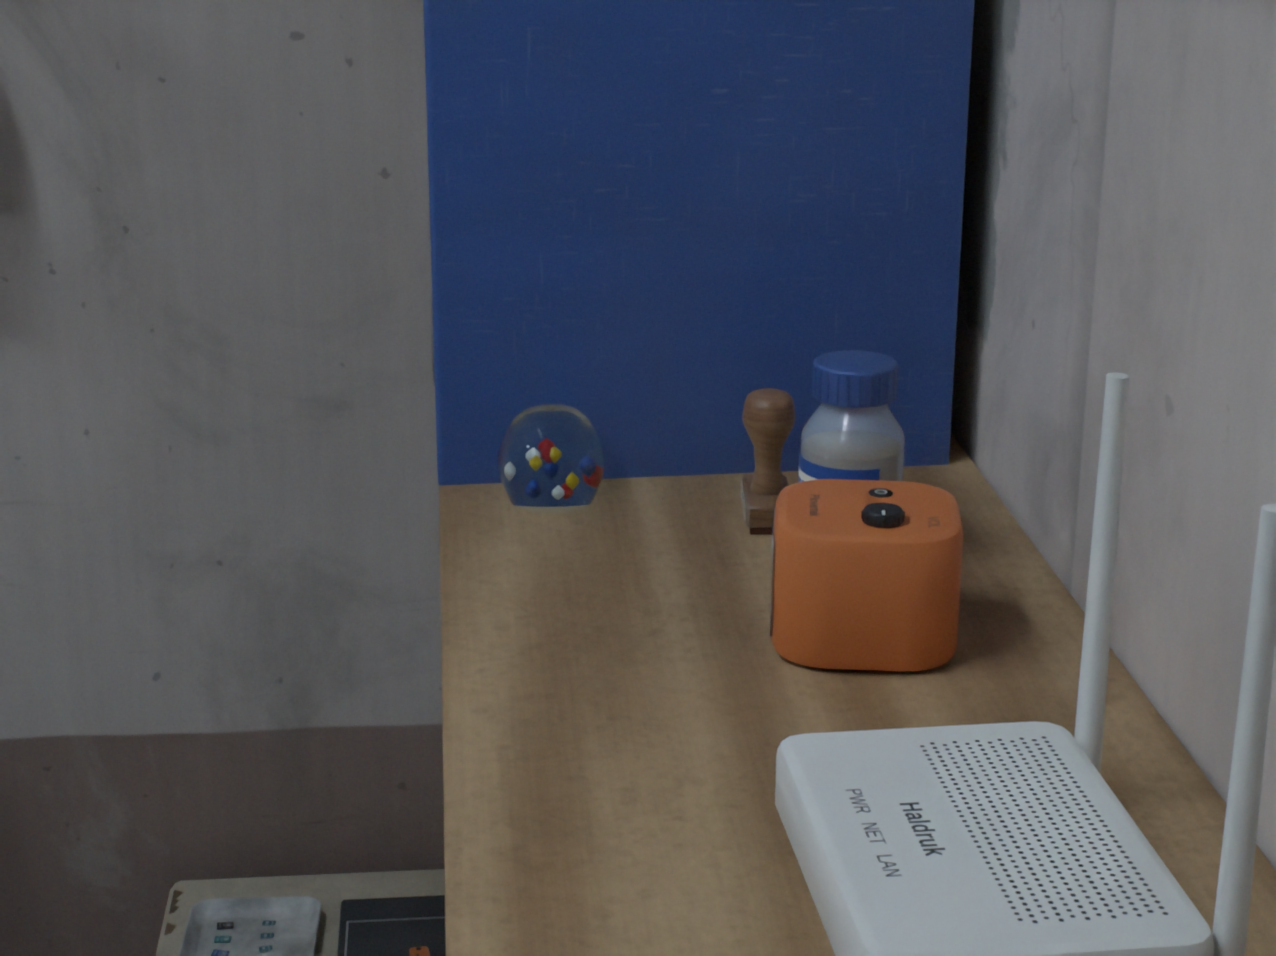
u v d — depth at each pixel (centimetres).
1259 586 65.1
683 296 115.5
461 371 115.2
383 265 192.6
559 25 109.9
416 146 189.4
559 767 85.6
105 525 198.3
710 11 110.7
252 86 186.4
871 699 91.6
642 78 111.3
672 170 113.1
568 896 76.2
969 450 123.1
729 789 83.9
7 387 193.2
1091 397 99.6
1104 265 97.1
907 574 92.0
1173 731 89.6
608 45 110.5
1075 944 67.8
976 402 121.2
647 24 110.4
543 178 112.4
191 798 208.2
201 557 200.1
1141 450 92.7
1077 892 70.7
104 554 199.2
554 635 98.0
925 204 115.6
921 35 112.5
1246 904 68.5
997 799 76.8
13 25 182.9
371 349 195.1
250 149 188.2
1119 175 94.7
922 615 92.7
